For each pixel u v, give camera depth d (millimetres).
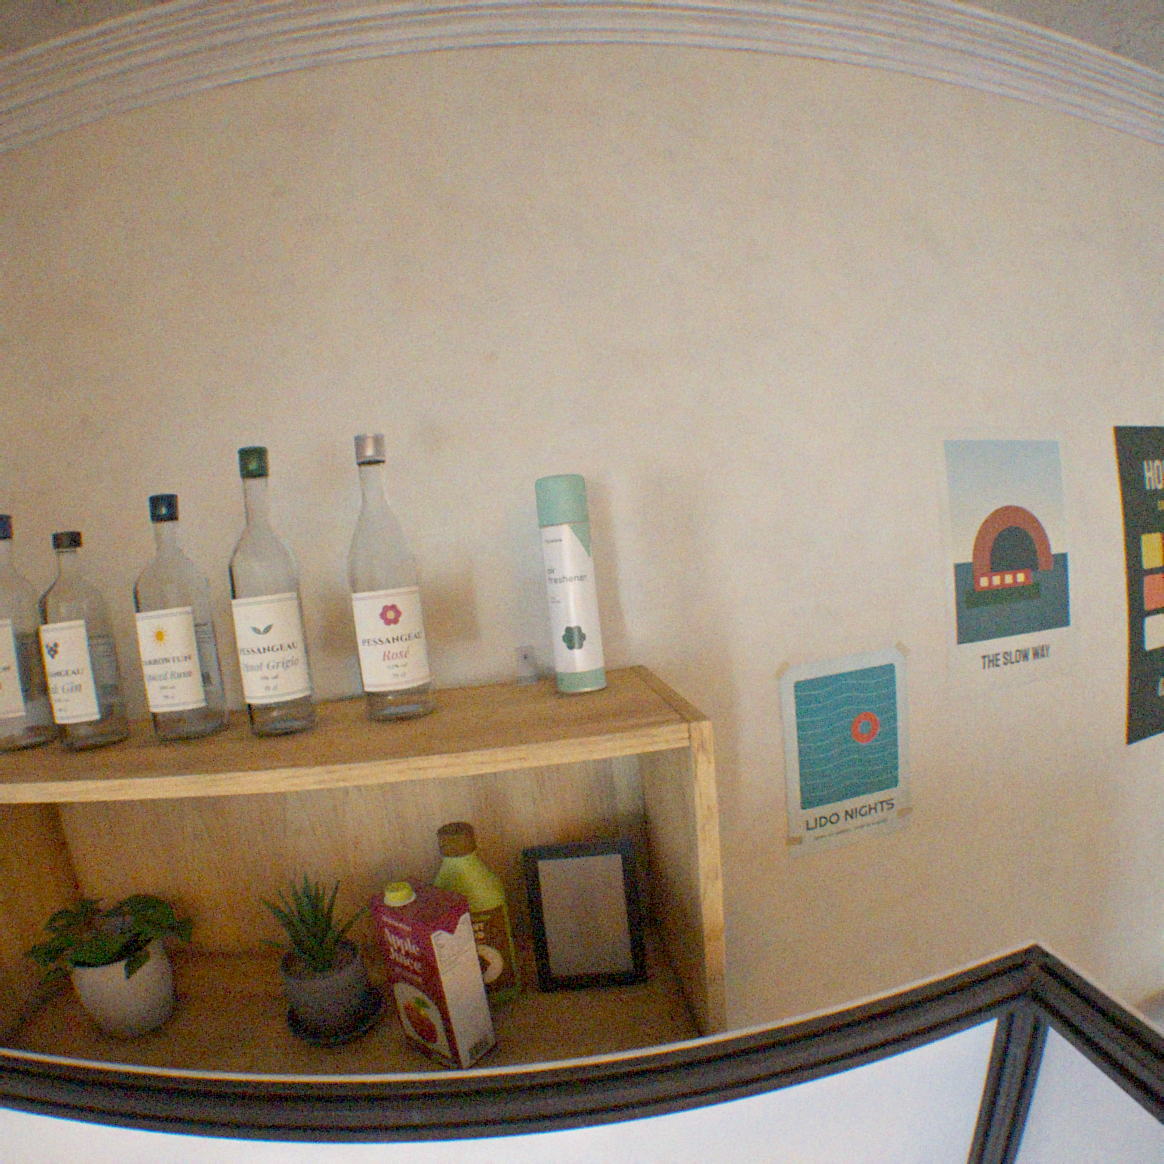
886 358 851
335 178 752
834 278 836
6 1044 507
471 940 572
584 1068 345
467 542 804
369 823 782
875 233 840
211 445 758
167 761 519
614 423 815
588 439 813
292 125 738
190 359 747
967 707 898
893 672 877
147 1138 326
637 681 711
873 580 867
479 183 775
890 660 875
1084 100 863
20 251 698
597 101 784
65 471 733
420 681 640
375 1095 327
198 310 743
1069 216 880
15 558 730
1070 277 884
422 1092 330
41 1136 317
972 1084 385
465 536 803
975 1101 387
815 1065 338
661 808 683
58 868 703
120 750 568
